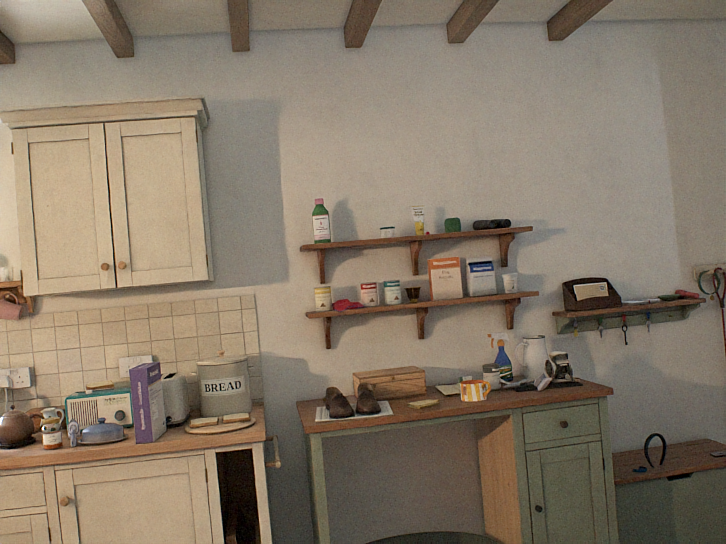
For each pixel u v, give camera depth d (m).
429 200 3.263
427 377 3.235
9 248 2.985
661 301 3.315
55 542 2.426
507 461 2.831
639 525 2.964
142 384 2.457
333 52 3.220
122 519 2.471
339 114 3.215
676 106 3.467
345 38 3.190
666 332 3.418
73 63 3.049
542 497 2.702
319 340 3.168
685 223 3.453
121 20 2.802
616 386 3.370
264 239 3.147
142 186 2.781
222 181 3.128
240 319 3.111
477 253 3.289
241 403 2.842
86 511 2.453
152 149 2.791
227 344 3.099
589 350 3.355
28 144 2.721
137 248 2.770
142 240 2.774
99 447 2.441
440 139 3.281
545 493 2.713
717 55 3.513
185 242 2.799
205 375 2.823
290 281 3.157
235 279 3.122
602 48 3.418
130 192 2.773
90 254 2.743
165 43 3.110
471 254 3.284
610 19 3.410
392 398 2.950
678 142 3.462
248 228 3.138
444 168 3.279
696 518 3.005
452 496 3.234
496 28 3.340
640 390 3.388
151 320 3.054
